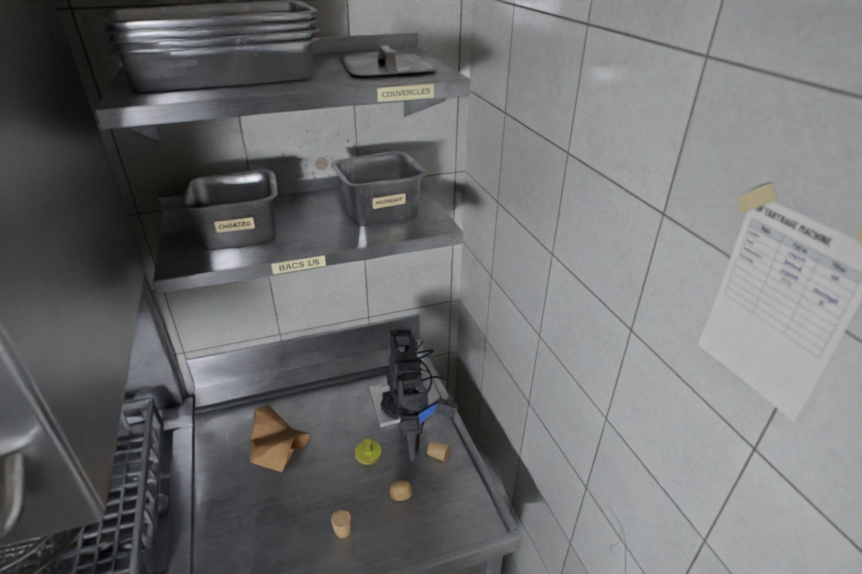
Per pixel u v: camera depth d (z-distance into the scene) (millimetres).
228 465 1271
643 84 727
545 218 1045
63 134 819
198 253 1044
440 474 1255
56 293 680
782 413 612
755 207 593
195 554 1090
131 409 1404
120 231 1046
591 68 826
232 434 1349
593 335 959
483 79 1190
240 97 845
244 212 1021
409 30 1158
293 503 1189
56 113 806
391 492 1176
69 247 756
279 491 1214
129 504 1422
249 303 1400
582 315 982
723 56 600
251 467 1267
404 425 1140
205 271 991
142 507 1069
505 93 1105
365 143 1266
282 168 1235
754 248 605
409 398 1148
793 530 627
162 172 1155
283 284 1402
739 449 683
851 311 514
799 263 556
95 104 1047
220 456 1293
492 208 1272
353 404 1436
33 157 688
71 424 649
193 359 1428
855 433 535
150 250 1240
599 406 983
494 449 1566
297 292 1429
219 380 1490
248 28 856
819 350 552
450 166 1369
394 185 1102
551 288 1074
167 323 1356
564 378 1090
